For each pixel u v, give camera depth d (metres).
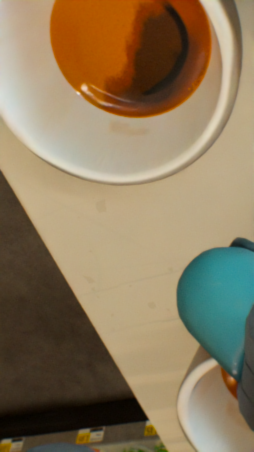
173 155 0.208
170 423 0.346
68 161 0.217
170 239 0.289
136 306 0.313
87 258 0.307
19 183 0.296
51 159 0.216
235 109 0.252
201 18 0.209
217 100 0.196
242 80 0.246
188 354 0.319
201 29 0.211
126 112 0.232
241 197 0.270
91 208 0.292
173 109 0.225
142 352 0.326
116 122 0.231
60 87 0.229
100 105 0.233
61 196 0.293
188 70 0.219
